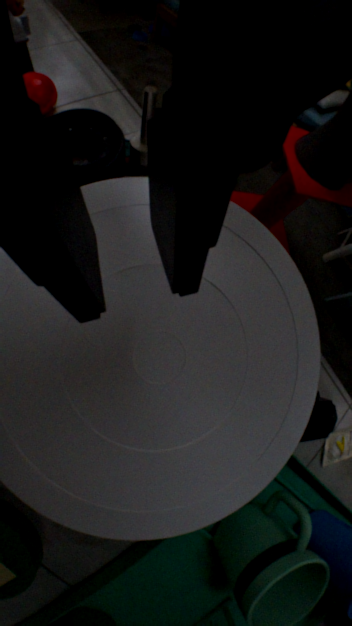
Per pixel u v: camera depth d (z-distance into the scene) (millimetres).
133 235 150
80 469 100
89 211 142
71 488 94
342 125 528
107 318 131
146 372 132
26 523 100
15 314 109
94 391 117
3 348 101
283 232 1344
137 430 120
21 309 111
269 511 161
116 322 133
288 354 172
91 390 117
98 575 109
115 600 105
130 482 108
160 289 149
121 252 144
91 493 97
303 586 106
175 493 115
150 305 144
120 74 1245
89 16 1317
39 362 109
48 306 119
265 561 106
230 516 164
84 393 114
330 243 1505
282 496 159
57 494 89
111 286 137
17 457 87
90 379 118
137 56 1355
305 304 191
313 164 644
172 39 1578
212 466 129
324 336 1280
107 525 93
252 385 155
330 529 163
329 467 239
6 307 108
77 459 101
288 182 807
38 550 92
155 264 151
